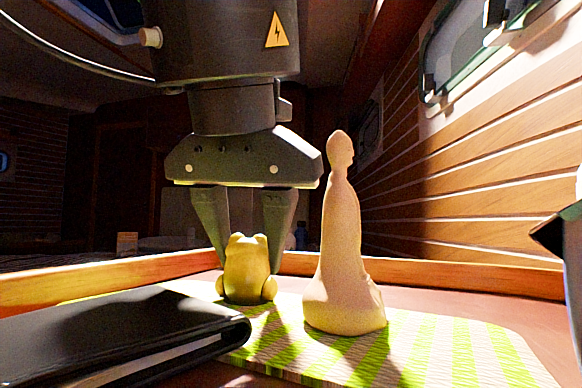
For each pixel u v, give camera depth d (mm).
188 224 2858
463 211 731
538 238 120
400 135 1194
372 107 1643
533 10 553
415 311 277
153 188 3058
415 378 144
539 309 308
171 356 151
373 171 1614
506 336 208
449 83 804
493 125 634
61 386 118
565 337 238
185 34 186
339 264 211
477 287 375
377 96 1553
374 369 152
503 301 329
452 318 241
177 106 2722
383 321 204
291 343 181
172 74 199
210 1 179
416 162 1038
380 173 1466
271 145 225
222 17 181
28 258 1574
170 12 185
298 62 221
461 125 749
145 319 162
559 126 485
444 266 388
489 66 645
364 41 1158
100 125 3343
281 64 202
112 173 3251
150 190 3080
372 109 1634
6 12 2018
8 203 3089
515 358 176
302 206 2518
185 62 191
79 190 3385
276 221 247
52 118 3391
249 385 143
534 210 519
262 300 271
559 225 122
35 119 3273
